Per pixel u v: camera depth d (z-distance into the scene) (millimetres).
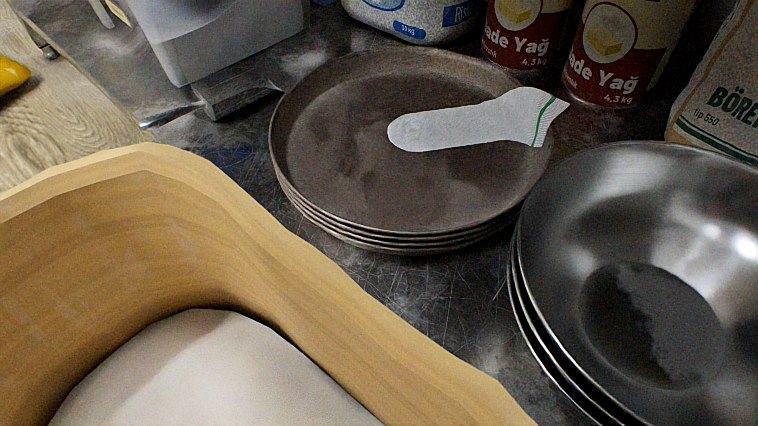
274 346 382
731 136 592
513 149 652
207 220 288
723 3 745
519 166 630
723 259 480
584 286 493
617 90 732
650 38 657
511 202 588
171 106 784
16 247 271
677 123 645
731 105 578
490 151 650
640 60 686
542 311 428
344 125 690
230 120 757
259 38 870
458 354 496
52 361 341
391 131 676
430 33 852
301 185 612
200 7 838
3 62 1061
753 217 465
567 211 498
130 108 783
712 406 396
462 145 655
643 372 432
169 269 353
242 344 378
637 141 481
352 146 660
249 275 318
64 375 358
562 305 460
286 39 919
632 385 417
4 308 285
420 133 673
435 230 513
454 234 523
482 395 181
